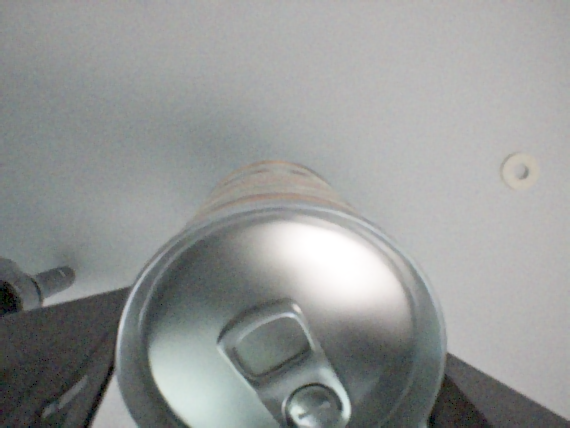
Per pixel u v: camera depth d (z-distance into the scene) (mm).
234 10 267
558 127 271
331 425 94
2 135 275
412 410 92
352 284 88
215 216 77
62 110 273
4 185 277
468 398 85
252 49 269
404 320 90
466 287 280
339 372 92
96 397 85
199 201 277
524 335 283
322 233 85
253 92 271
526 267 279
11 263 213
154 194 277
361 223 79
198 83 271
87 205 278
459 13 266
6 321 77
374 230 79
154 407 93
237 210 77
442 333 85
